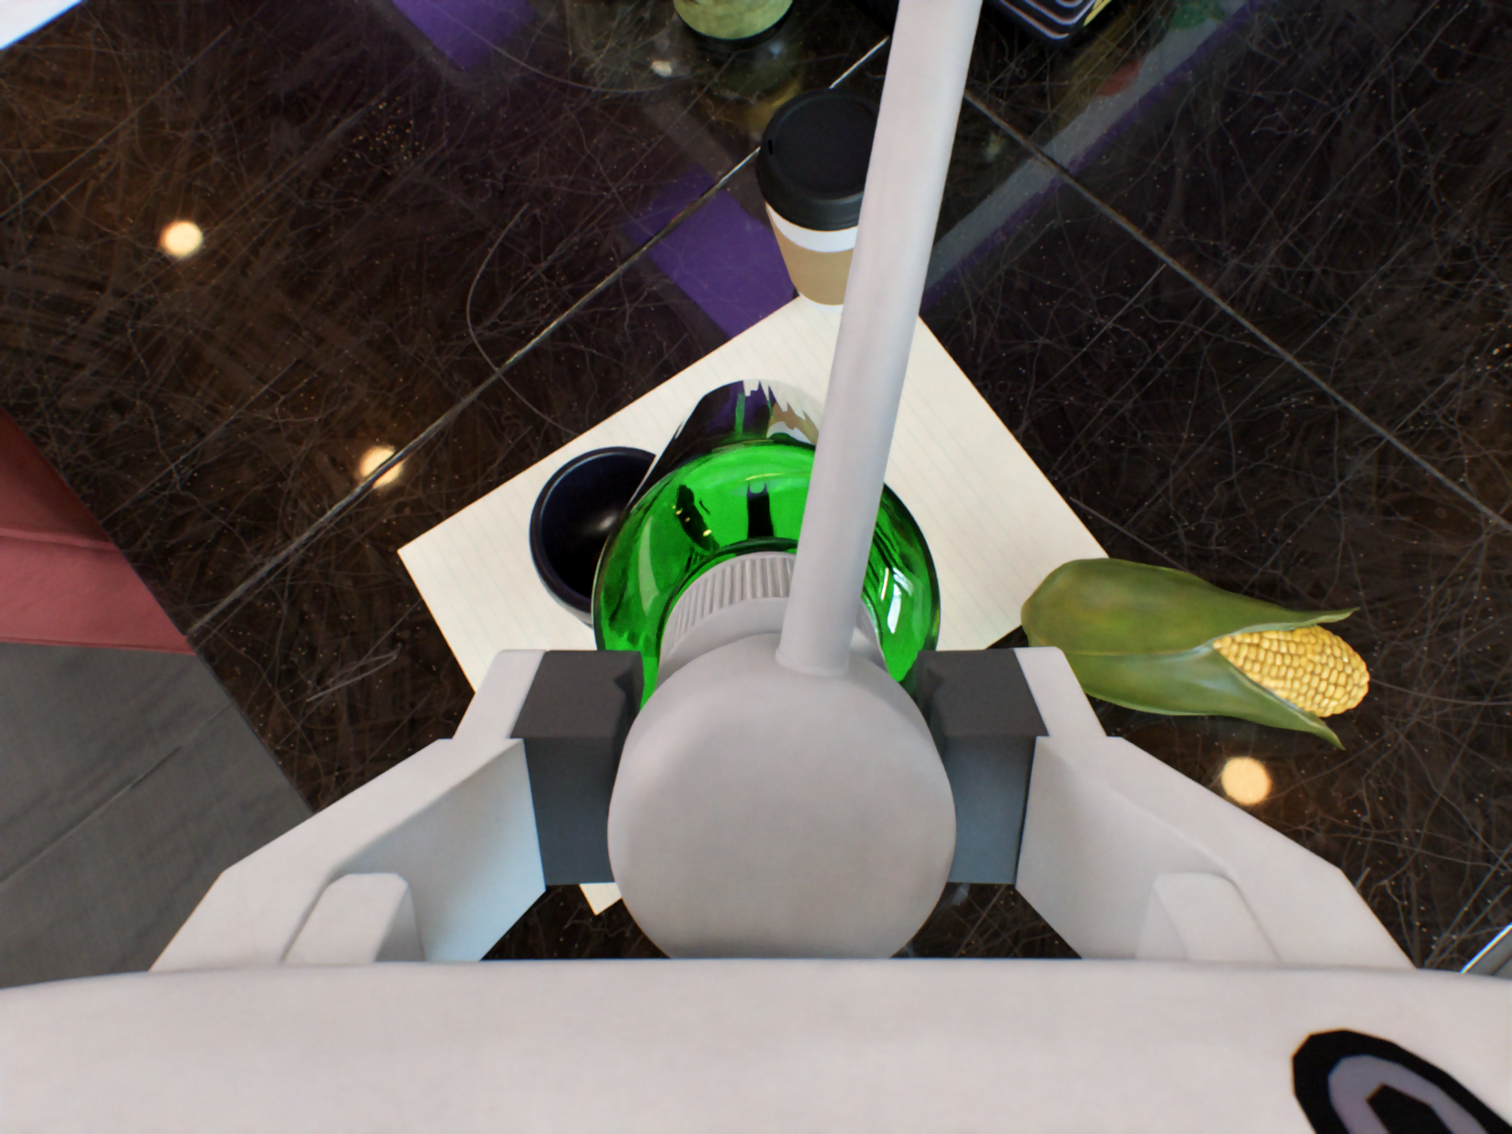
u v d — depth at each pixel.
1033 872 0.089
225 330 0.535
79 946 1.180
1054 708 0.088
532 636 0.474
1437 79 0.508
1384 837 0.419
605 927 0.437
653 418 0.498
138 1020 0.050
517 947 0.438
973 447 0.479
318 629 0.485
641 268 0.522
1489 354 0.469
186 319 0.538
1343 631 0.442
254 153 0.563
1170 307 0.490
